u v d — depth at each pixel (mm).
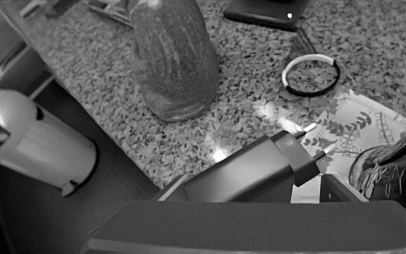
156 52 185
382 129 192
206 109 249
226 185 115
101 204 1133
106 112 283
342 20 269
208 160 218
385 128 192
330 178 114
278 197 134
